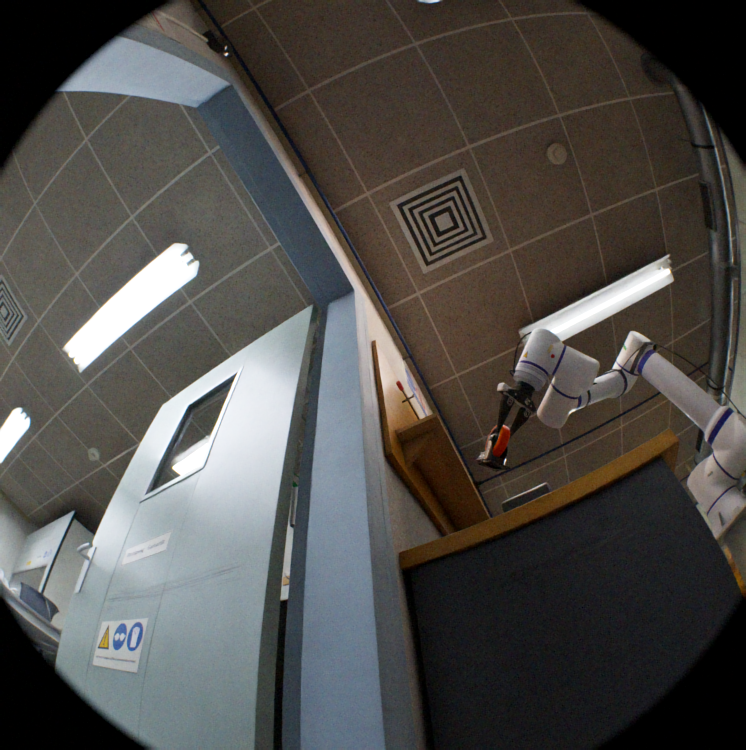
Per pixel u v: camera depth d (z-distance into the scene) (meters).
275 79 1.430
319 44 1.344
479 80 1.475
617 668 0.350
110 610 0.720
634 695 0.297
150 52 0.510
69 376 2.227
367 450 0.790
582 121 1.569
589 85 1.435
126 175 1.587
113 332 2.024
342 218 1.864
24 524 3.129
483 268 2.053
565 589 0.498
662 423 2.877
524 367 1.049
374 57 1.403
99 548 1.022
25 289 1.819
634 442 2.967
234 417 1.157
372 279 2.058
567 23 1.206
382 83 1.485
